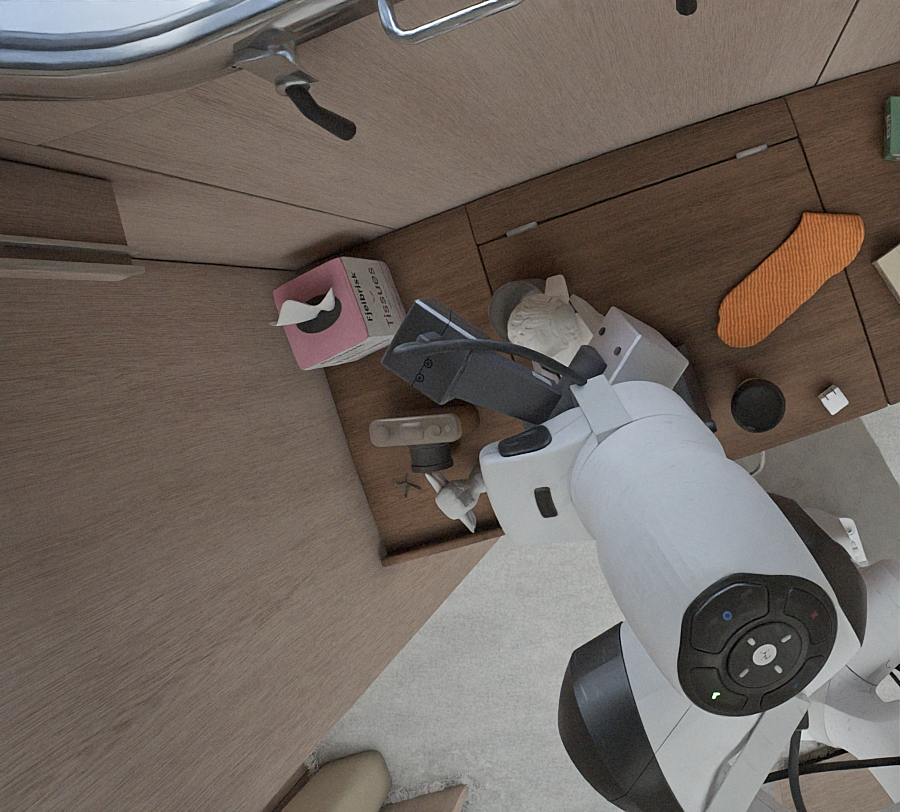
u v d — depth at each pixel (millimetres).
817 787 1407
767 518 253
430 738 1572
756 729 282
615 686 286
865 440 1025
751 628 220
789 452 1025
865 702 601
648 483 273
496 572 1588
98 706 431
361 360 846
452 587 984
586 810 1566
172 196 483
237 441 638
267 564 618
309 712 597
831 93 857
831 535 938
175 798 459
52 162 376
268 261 767
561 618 1584
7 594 404
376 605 773
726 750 282
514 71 517
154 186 454
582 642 1582
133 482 503
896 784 529
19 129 335
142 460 517
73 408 475
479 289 849
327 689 632
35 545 424
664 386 374
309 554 687
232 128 419
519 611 1585
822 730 609
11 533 415
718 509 251
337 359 761
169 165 433
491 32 439
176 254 614
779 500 324
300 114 442
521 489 328
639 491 272
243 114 407
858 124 856
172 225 539
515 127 647
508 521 335
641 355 393
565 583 1587
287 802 1482
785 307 844
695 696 220
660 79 655
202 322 642
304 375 802
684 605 221
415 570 898
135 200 465
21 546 417
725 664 219
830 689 622
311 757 1564
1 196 345
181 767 468
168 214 513
